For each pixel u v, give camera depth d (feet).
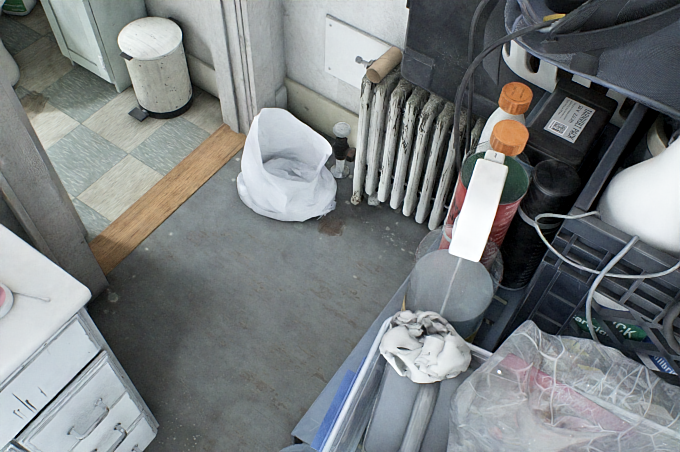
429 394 1.972
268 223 6.540
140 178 6.818
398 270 6.271
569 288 1.975
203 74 7.350
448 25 4.633
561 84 2.748
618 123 3.154
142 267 6.204
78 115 7.304
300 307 6.011
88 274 5.717
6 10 8.212
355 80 6.330
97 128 7.200
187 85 7.199
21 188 4.548
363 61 5.541
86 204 6.605
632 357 2.026
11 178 4.426
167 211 6.569
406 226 6.570
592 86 3.229
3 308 3.030
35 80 7.601
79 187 6.726
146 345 5.750
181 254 6.300
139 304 5.979
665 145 2.281
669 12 1.725
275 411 5.447
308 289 6.122
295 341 5.815
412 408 2.145
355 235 6.488
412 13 4.753
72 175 6.813
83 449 4.038
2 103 4.058
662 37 1.807
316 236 6.468
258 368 5.659
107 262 6.207
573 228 1.767
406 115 5.307
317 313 5.981
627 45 1.880
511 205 2.162
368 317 5.973
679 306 1.669
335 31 6.024
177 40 6.699
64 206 5.013
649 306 1.834
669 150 1.638
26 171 4.508
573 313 2.030
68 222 5.146
